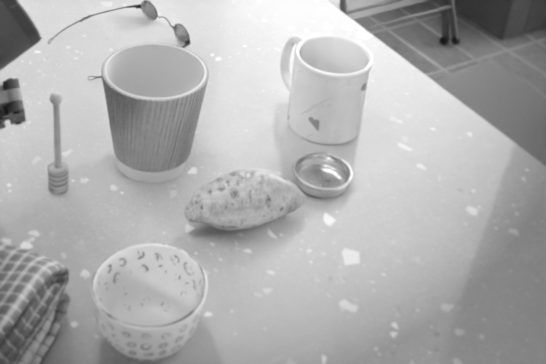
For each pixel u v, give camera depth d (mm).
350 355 733
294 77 970
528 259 841
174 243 833
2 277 695
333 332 753
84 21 1176
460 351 743
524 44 2739
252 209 832
